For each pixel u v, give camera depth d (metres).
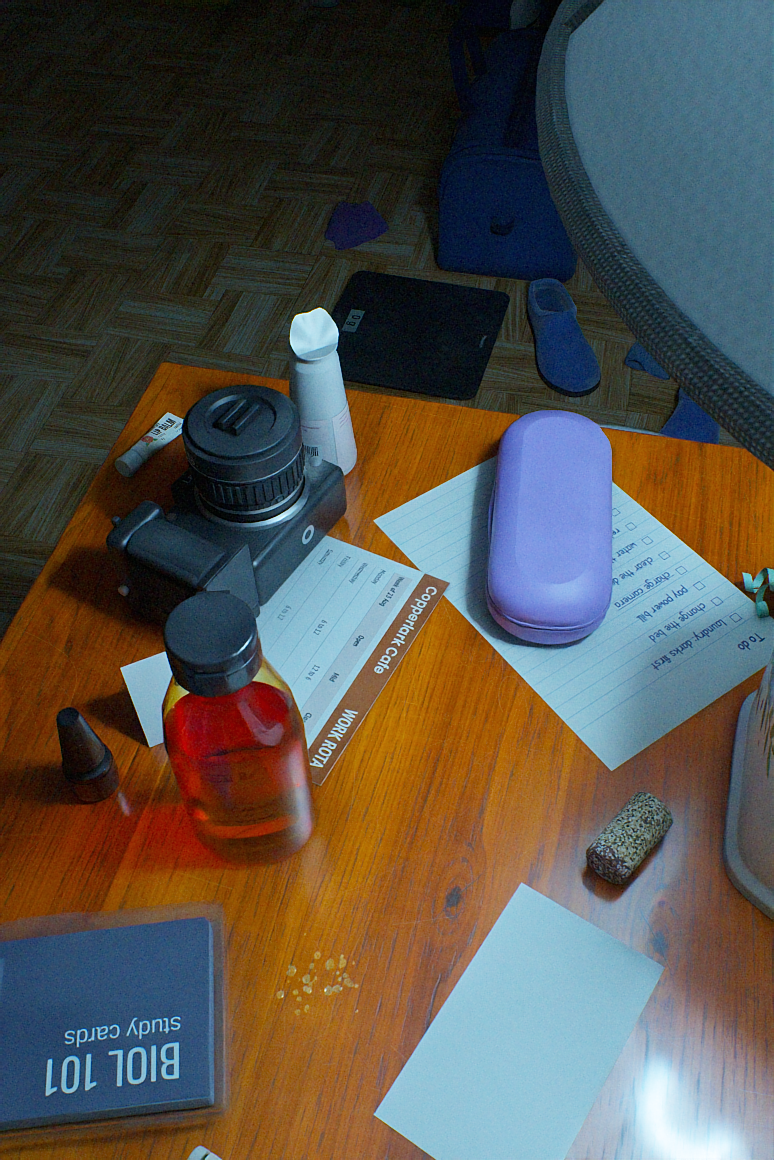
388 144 2.404
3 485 1.781
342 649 0.641
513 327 2.005
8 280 2.123
